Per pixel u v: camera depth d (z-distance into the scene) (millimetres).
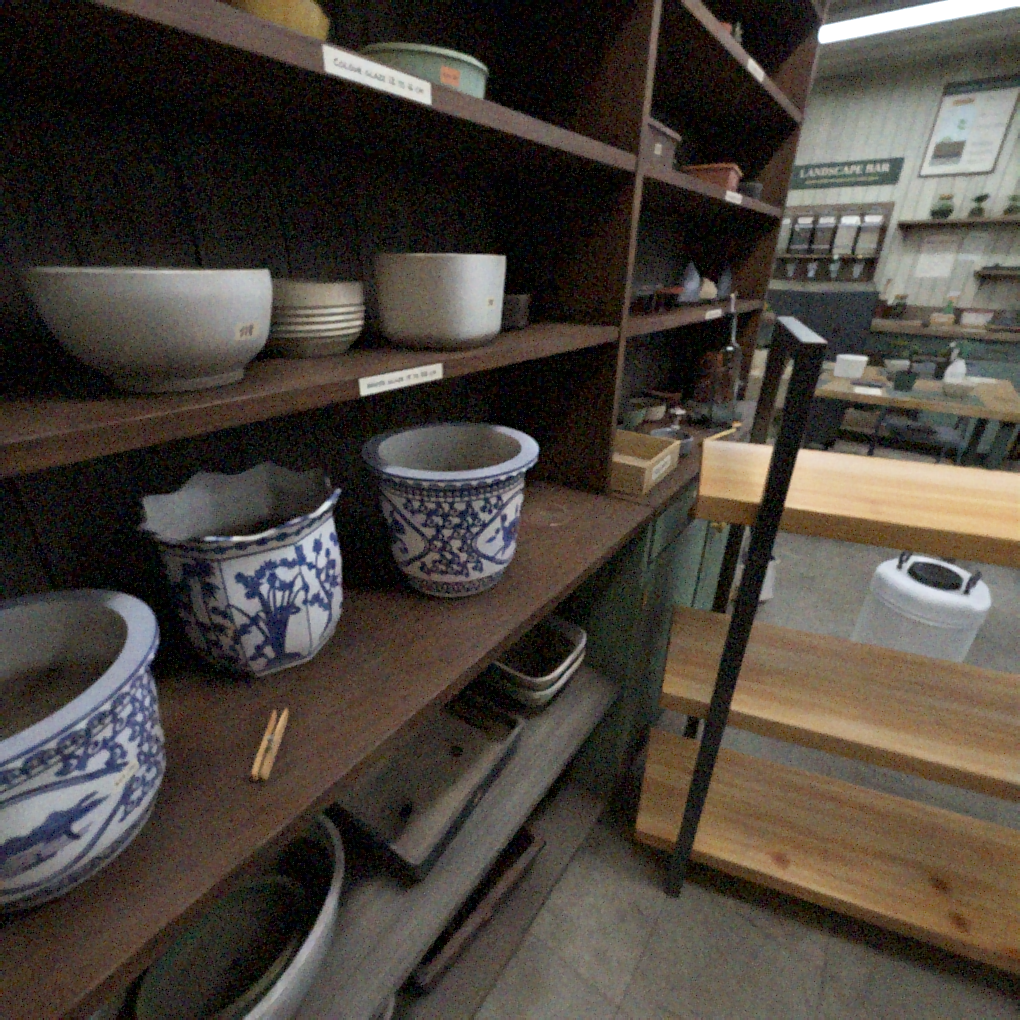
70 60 361
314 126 532
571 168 750
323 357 568
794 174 4322
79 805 340
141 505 522
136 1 294
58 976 326
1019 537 694
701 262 1658
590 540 847
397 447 730
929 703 972
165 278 358
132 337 369
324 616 577
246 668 547
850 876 1084
